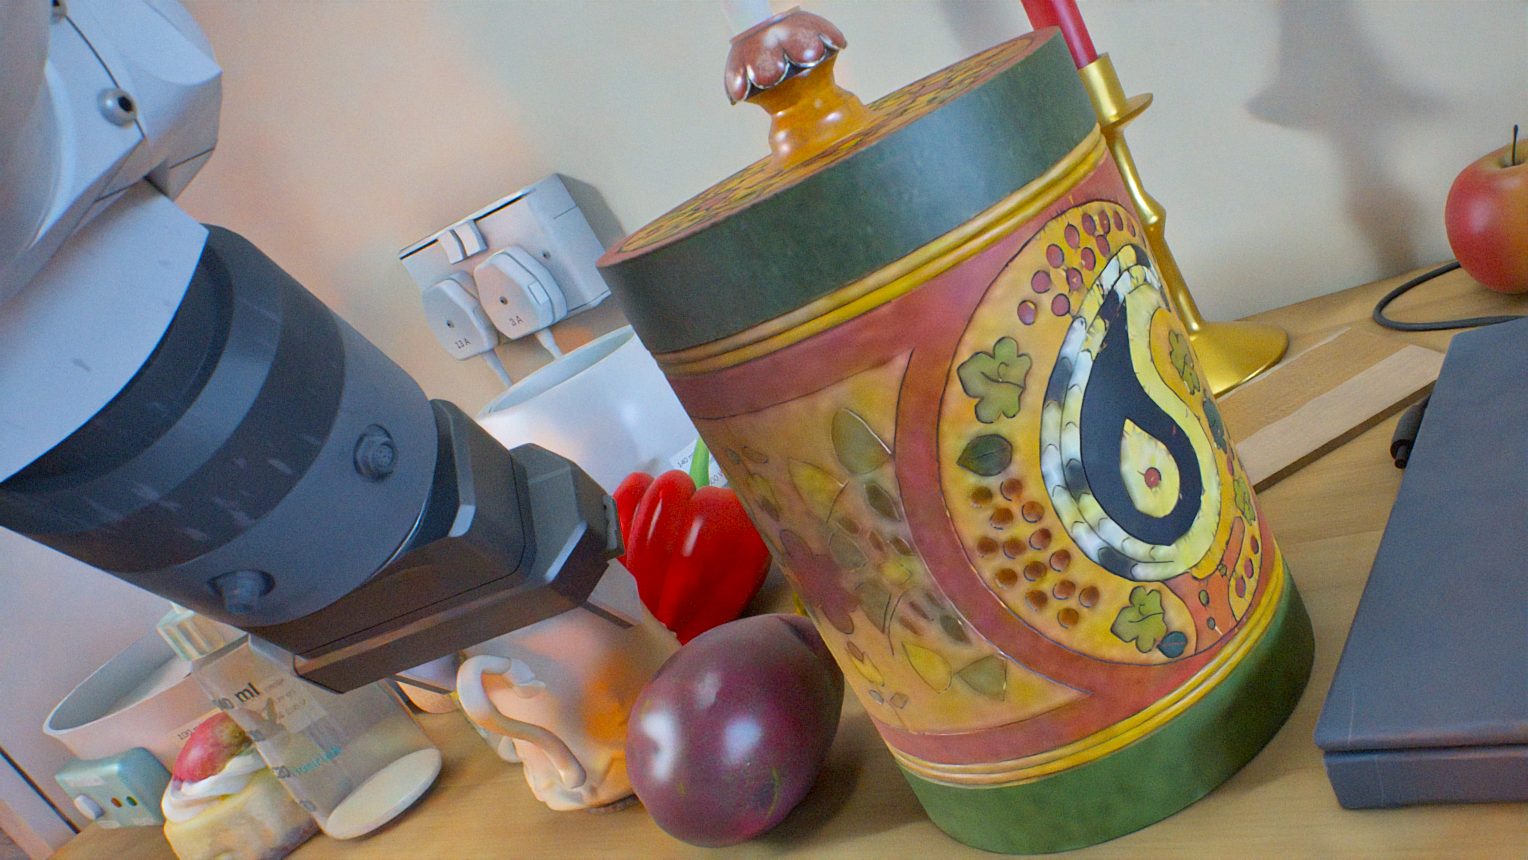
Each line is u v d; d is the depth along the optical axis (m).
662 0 0.716
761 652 0.414
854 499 0.313
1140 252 0.332
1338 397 0.523
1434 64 0.574
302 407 0.307
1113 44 0.627
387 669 0.418
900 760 0.379
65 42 0.197
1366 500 0.449
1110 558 0.322
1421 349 0.528
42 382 0.261
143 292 0.272
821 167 0.283
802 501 0.320
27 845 0.905
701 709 0.396
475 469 0.381
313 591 0.337
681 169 0.776
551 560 0.402
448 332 0.854
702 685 0.400
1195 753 0.344
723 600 0.580
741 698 0.399
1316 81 0.598
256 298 0.302
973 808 0.361
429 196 0.876
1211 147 0.636
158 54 0.214
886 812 0.413
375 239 0.922
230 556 0.312
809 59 0.318
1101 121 0.562
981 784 0.353
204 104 0.235
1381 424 0.495
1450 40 0.566
